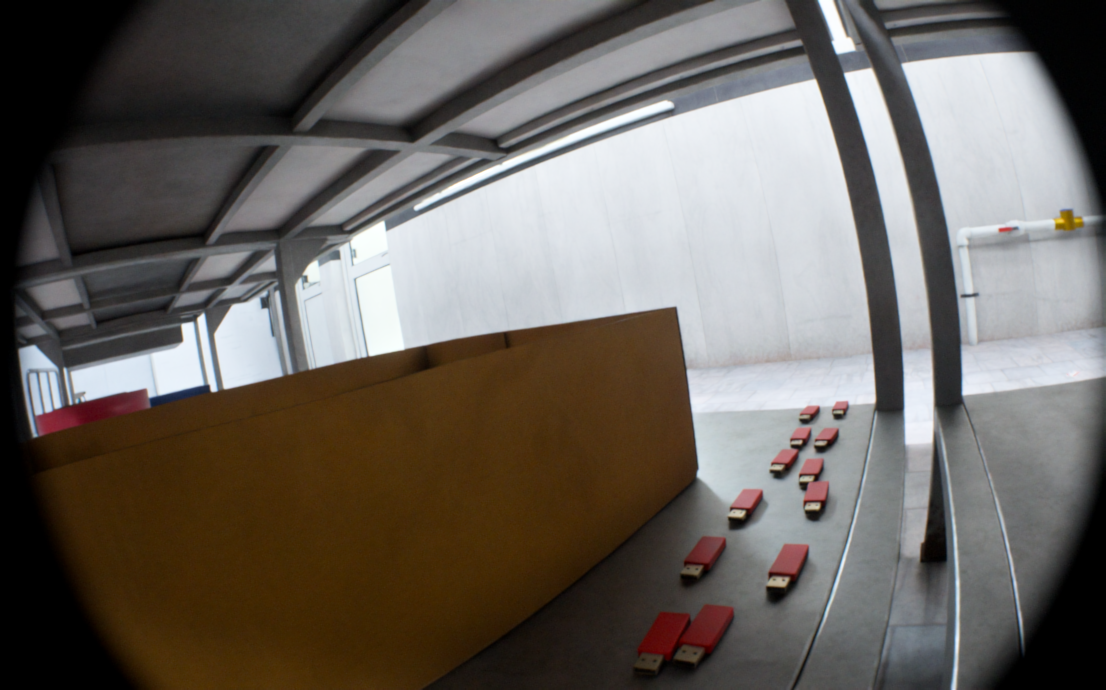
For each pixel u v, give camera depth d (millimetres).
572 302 2702
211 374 4612
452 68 719
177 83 469
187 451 145
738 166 2030
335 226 1587
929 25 539
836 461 412
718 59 777
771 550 299
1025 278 1313
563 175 2593
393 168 1168
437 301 3377
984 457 307
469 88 813
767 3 590
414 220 3401
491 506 265
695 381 2038
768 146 1927
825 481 362
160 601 122
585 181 2519
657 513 403
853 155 483
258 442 171
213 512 150
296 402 530
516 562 274
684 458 442
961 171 1419
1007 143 1243
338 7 470
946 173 1466
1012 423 340
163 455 137
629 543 359
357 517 202
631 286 2471
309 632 171
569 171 2566
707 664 204
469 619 242
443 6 490
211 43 425
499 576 263
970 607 162
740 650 208
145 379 4032
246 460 165
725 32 697
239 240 1300
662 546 344
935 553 473
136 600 113
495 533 265
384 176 1213
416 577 221
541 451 299
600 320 501
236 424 164
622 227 2441
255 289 2337
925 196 438
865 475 365
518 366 290
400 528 219
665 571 308
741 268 2117
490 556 260
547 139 1084
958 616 161
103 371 3590
